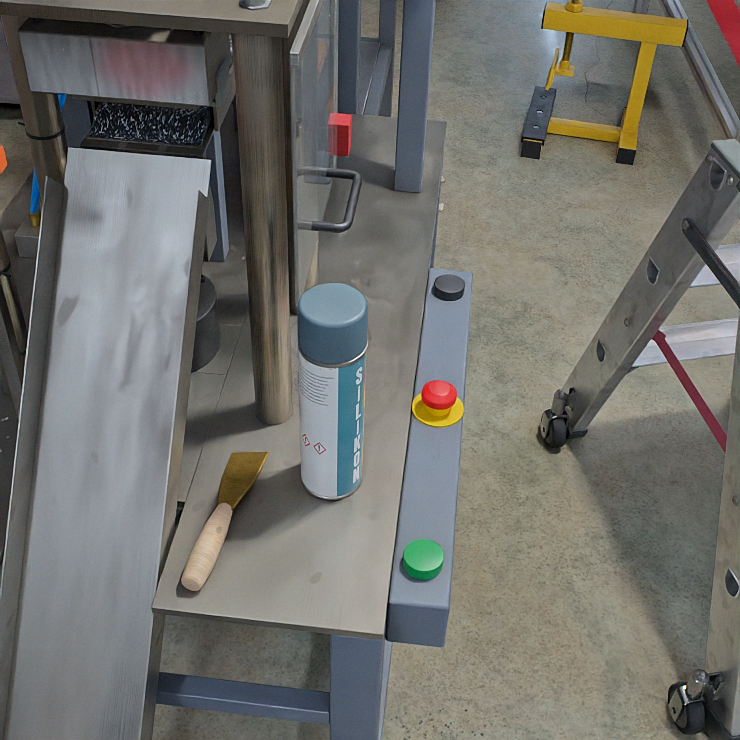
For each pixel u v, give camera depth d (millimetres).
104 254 1047
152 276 1044
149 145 1059
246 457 1093
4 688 1030
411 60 1362
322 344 920
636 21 2605
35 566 1043
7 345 1033
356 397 978
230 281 1332
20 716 1039
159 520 1036
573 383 1924
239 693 1069
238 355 1226
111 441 1041
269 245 978
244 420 1146
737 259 1553
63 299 1049
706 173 1362
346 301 929
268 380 1096
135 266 1045
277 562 1004
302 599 973
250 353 1229
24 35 938
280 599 972
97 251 1048
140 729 985
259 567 999
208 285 1208
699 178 1381
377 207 1469
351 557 1011
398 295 1320
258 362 1085
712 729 1526
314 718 1066
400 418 1156
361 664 986
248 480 1062
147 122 1068
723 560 1441
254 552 1012
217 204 1300
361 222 1440
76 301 1048
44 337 1042
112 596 1037
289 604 969
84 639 1037
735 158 1301
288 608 965
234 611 961
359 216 1450
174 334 1040
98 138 1067
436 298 1326
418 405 1176
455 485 1091
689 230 1417
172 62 939
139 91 963
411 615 990
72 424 1044
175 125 1066
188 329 1012
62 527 1042
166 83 954
